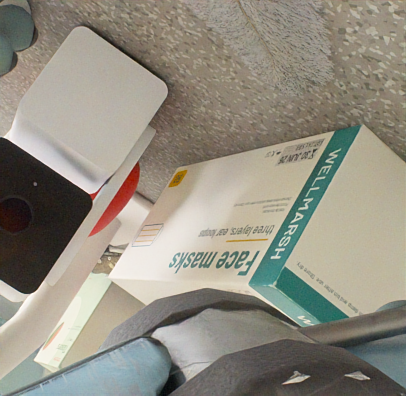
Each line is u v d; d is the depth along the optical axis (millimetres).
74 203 397
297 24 317
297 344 55
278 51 339
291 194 370
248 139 434
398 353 63
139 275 457
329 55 326
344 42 314
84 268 663
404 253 364
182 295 69
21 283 382
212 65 385
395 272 361
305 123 386
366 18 295
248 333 59
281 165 399
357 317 65
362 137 357
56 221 392
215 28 352
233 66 376
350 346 64
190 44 379
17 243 385
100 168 404
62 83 406
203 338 60
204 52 379
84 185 445
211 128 447
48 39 460
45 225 390
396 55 304
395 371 60
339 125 371
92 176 423
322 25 309
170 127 476
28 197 390
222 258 385
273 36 330
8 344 631
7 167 390
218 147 464
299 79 353
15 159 392
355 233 352
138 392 54
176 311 65
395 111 337
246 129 425
